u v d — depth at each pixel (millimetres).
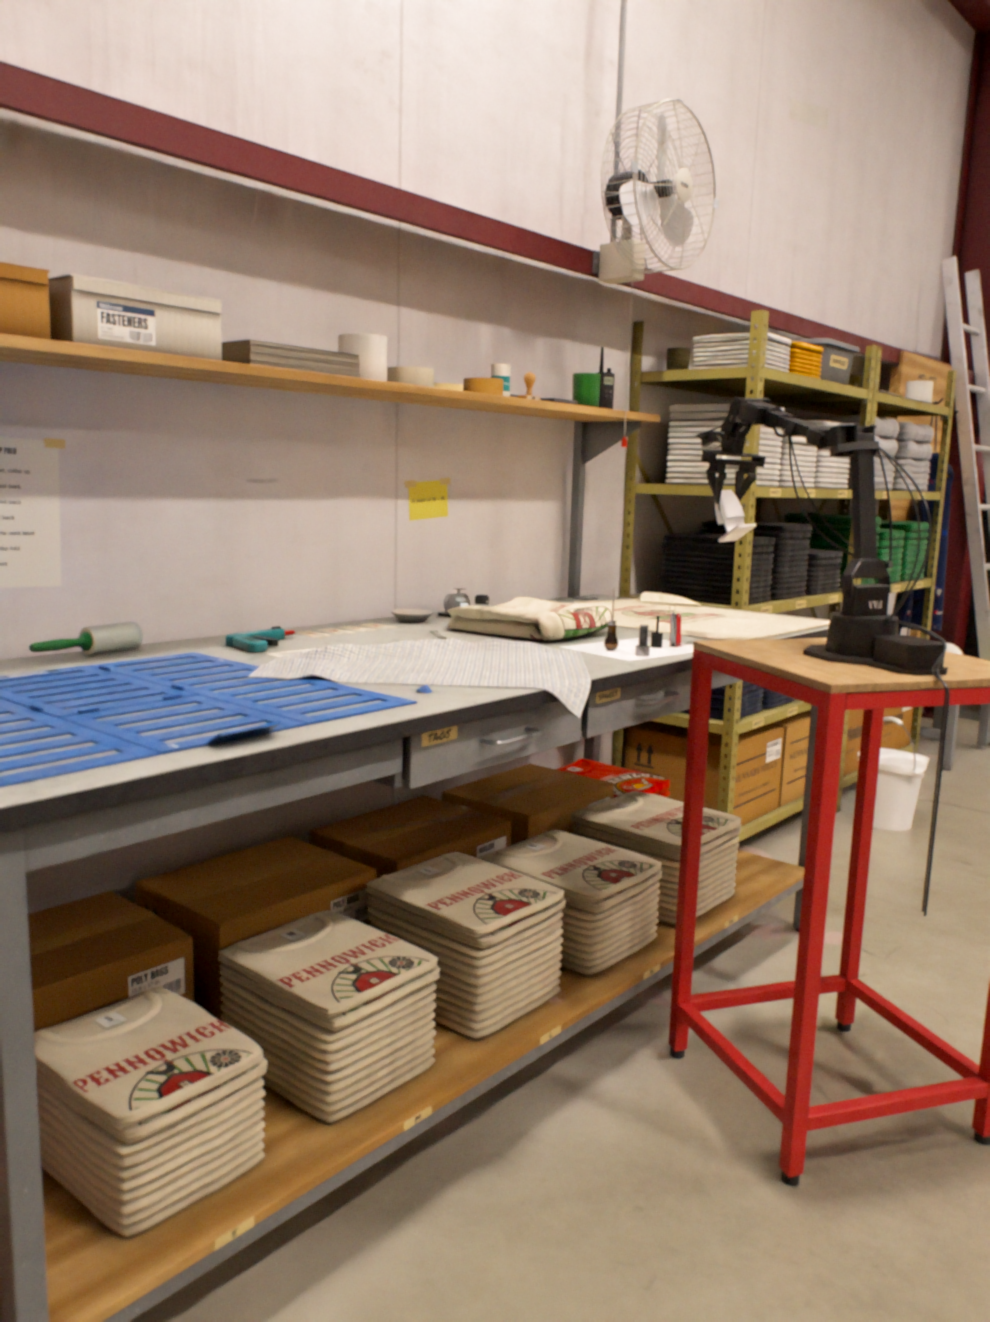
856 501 1989
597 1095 2169
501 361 2946
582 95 3057
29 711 1524
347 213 2462
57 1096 1537
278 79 2270
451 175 2701
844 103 4354
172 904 2060
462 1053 1945
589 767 3247
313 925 1981
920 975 2750
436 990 2035
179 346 1876
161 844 2308
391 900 2092
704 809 2757
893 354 4609
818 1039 2415
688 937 2265
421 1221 1787
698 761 2194
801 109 4078
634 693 2111
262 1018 1803
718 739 3499
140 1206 1448
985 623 5235
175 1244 1444
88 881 2184
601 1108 2125
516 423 3032
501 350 2939
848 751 4190
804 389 3811
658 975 2352
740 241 3861
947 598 5854
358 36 2416
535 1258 1709
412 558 2783
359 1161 1670
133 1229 1452
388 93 2506
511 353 2973
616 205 2649
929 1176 1942
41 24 1880
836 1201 1867
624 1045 2366
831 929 3022
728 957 2823
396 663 2006
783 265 4140
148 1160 1456
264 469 2381
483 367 2892
